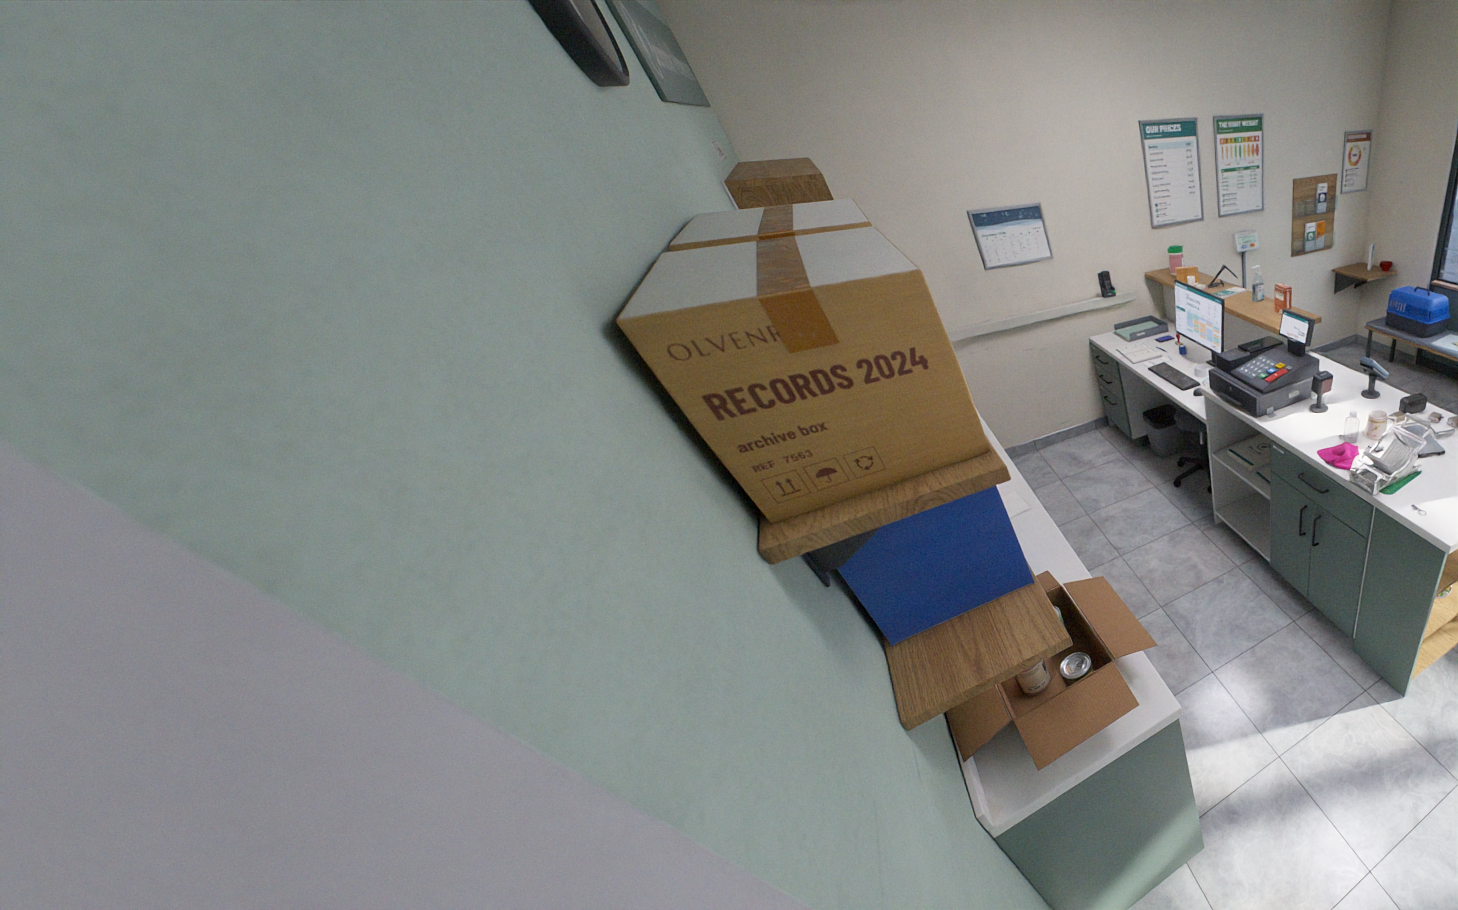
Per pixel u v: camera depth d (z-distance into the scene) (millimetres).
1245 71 3612
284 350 226
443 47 455
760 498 627
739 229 864
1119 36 3098
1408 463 1929
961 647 964
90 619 167
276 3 305
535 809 265
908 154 2807
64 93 194
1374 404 2506
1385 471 2037
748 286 574
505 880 272
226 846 209
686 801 331
